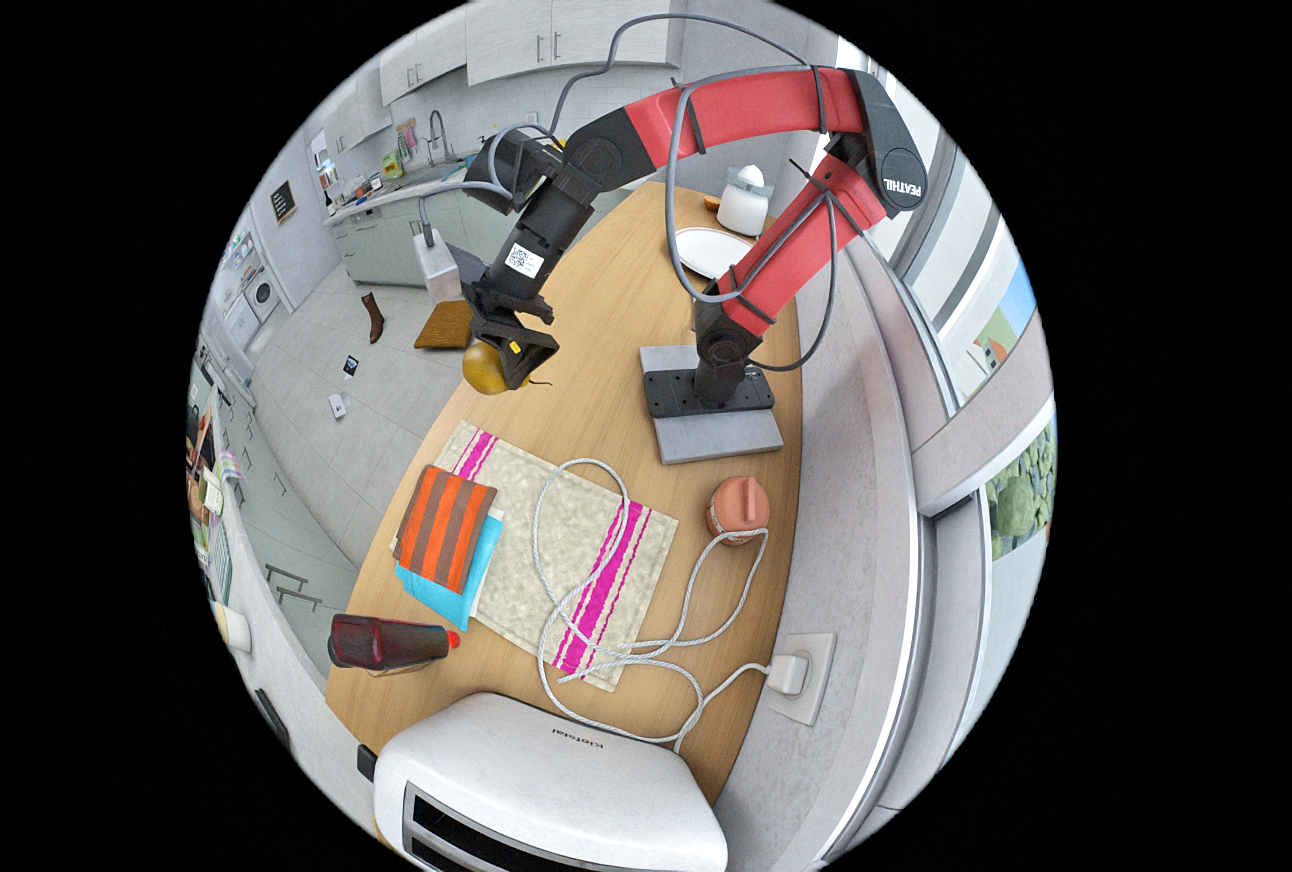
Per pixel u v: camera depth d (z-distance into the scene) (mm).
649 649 295
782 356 503
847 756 101
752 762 202
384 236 1553
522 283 250
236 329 1596
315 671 237
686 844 79
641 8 369
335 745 163
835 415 337
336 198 2776
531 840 74
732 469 397
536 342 278
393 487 1290
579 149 157
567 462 384
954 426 134
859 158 117
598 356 475
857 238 328
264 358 1814
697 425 409
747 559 343
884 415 223
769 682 223
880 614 153
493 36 489
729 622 304
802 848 57
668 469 393
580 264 601
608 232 681
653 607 316
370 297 1636
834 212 169
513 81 935
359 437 1405
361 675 233
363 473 1307
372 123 902
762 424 416
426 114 1082
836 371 356
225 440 481
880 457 218
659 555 340
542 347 314
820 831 61
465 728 152
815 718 162
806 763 137
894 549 165
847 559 230
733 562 341
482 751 131
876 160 103
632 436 412
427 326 1613
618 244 650
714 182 1286
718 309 289
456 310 1663
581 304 534
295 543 635
